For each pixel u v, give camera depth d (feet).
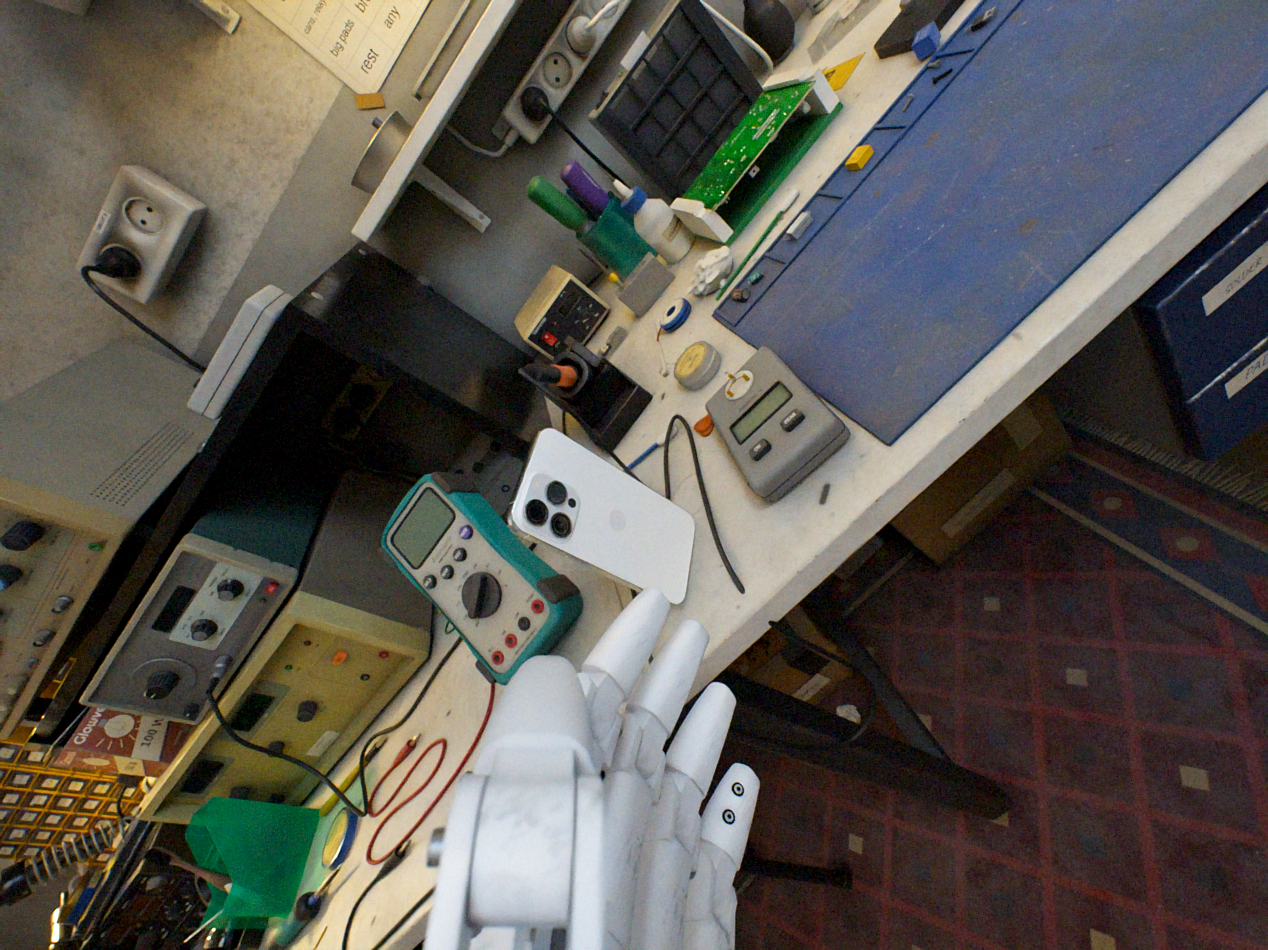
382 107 2.276
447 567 1.463
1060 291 0.882
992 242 1.021
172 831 2.278
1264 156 0.774
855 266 1.291
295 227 2.420
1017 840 2.416
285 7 2.041
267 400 2.087
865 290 1.223
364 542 2.271
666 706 0.449
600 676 0.412
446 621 2.141
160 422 2.161
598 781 0.169
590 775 0.178
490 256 2.689
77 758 2.039
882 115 1.510
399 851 1.531
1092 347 1.235
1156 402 1.229
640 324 2.126
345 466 2.553
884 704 2.641
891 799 2.854
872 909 2.687
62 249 2.253
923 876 2.601
